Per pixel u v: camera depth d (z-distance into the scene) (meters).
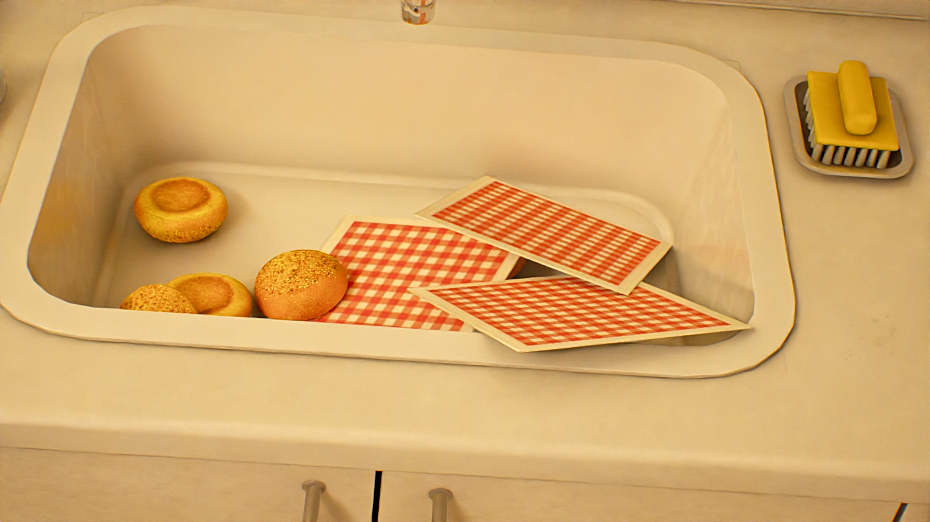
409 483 1.138
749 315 1.177
